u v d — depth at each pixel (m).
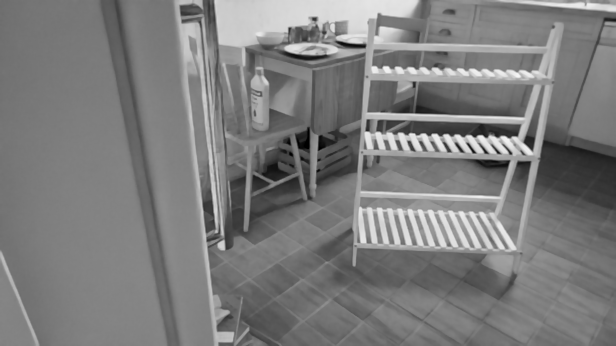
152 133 0.356
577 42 2.663
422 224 1.901
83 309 0.365
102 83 0.311
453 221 1.924
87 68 0.300
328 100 2.009
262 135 1.920
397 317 1.569
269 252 1.892
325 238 1.988
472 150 2.842
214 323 0.502
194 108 2.123
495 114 3.242
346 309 1.602
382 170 2.608
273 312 1.581
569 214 2.204
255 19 2.201
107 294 0.377
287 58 1.973
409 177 2.538
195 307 0.465
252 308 1.597
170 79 0.348
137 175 0.371
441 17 3.224
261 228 2.052
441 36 3.273
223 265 1.810
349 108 2.153
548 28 2.756
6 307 0.251
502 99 3.105
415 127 3.251
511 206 2.263
